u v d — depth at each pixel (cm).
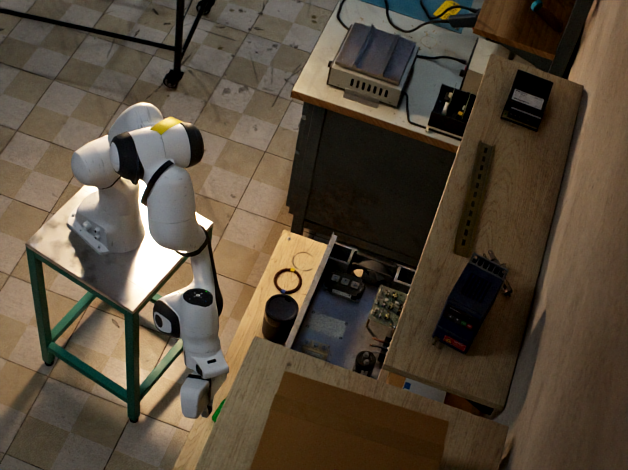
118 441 329.0
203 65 434.8
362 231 363.4
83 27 409.1
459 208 203.0
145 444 329.6
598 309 124.8
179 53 408.6
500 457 151.4
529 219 203.7
